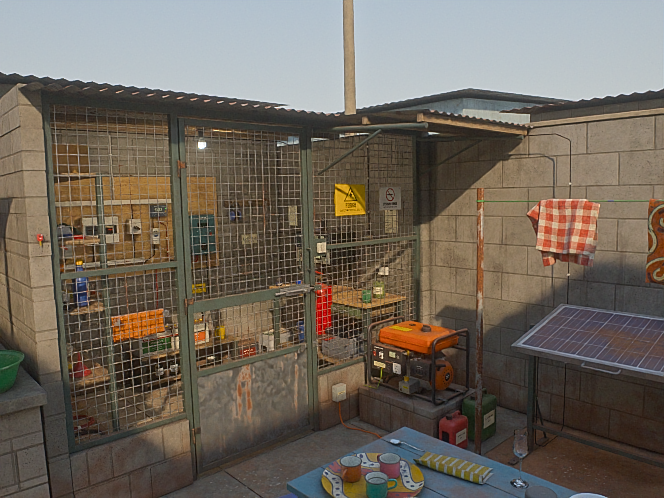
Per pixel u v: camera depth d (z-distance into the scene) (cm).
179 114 287.8
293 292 345.4
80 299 273.2
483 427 344.2
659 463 273.8
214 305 308.5
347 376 382.9
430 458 181.5
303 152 347.0
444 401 347.8
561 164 352.4
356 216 488.0
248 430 331.6
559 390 366.3
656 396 319.1
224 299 312.9
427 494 160.0
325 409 369.7
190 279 297.1
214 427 314.6
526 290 379.2
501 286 394.1
